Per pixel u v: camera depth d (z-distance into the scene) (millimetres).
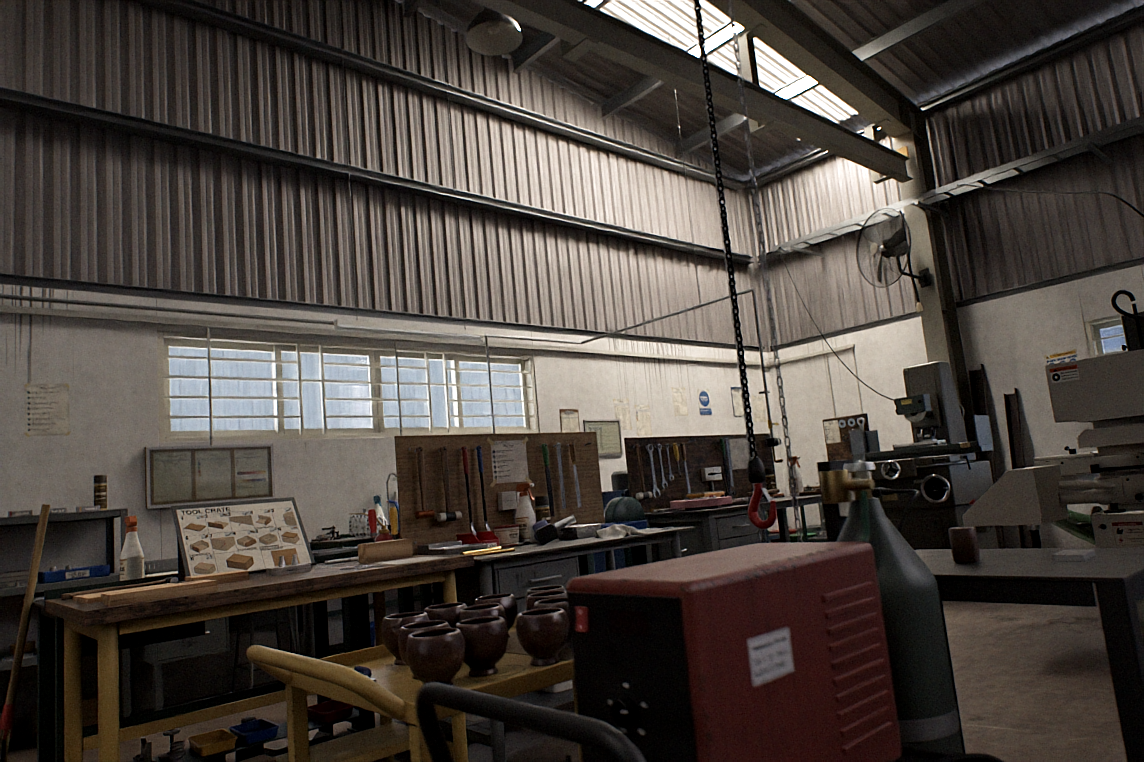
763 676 851
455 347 6232
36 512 4232
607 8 6740
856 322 8485
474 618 1319
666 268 8389
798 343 8921
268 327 5220
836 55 6917
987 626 4549
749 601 858
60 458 4346
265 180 5555
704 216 9036
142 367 4698
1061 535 6809
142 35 5169
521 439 3735
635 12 6775
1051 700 3098
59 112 4664
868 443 6533
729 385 8558
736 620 838
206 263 5186
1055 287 6883
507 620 1558
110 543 4433
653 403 7685
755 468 1853
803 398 8781
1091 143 6394
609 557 3873
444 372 6145
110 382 4571
